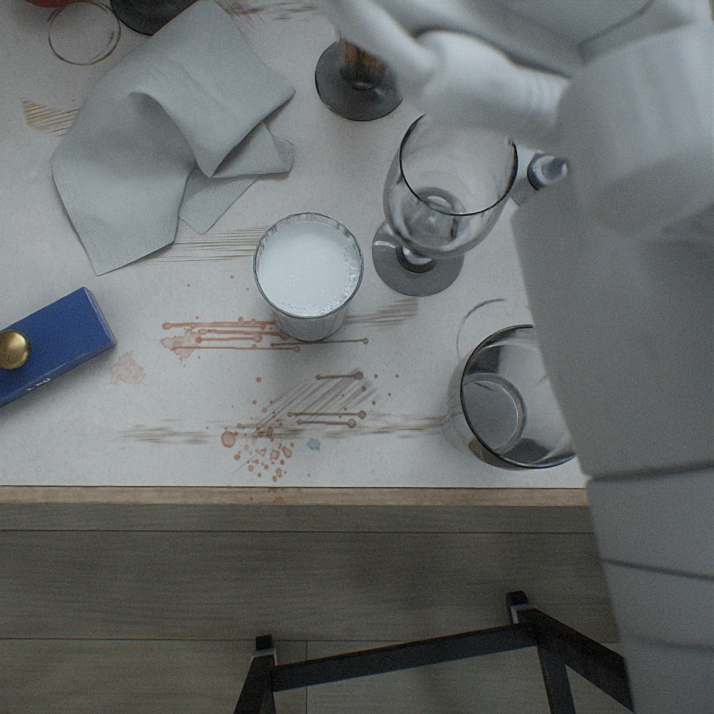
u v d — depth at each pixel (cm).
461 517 143.8
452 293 63.8
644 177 9.8
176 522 144.0
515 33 12.2
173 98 61.7
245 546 142.9
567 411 16.1
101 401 62.0
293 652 138.7
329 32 69.4
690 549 13.5
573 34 13.3
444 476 60.4
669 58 9.8
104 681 137.9
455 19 11.1
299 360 62.6
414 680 137.5
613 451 14.8
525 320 63.2
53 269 64.5
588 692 136.9
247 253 64.7
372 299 63.7
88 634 139.7
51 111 67.8
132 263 64.6
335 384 62.1
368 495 60.2
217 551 142.8
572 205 15.1
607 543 15.4
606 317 14.5
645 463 14.1
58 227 65.4
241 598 140.9
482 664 138.0
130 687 137.6
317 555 142.5
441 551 142.5
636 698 15.1
